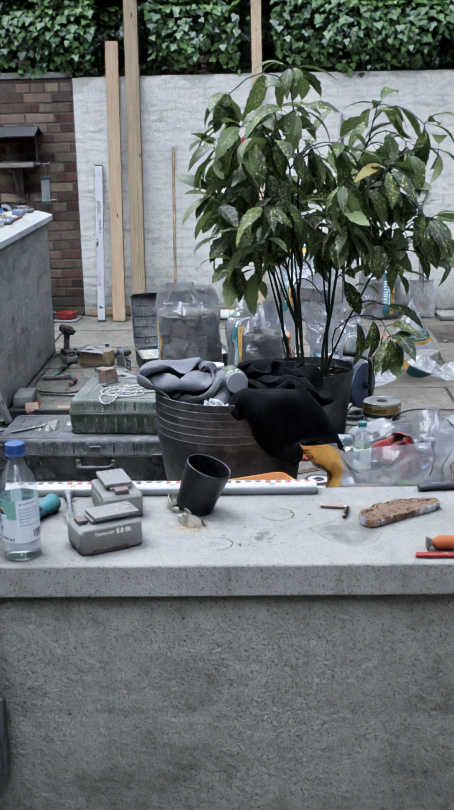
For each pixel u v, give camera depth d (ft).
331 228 16.431
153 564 6.035
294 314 16.747
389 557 6.056
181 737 6.425
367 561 6.010
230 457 13.050
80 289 28.313
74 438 15.827
